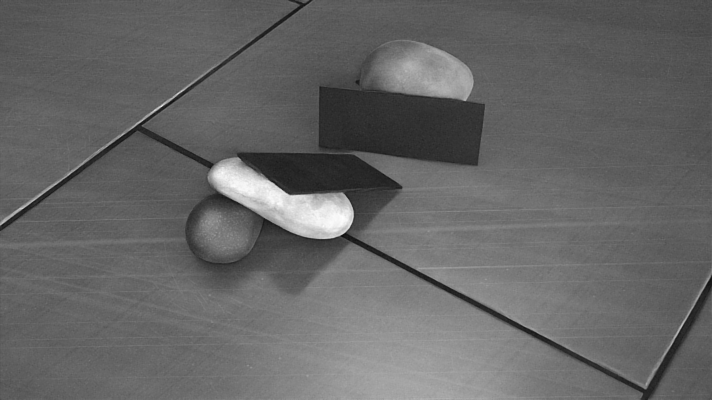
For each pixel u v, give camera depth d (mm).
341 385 640
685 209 750
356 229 754
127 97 912
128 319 696
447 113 782
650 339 654
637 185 775
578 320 670
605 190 772
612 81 887
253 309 696
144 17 1025
